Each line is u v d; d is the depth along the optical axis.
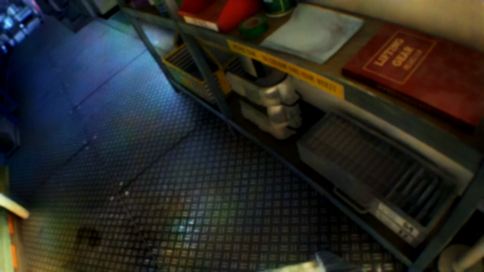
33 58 3.593
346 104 0.734
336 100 0.764
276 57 0.494
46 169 1.656
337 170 0.665
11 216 1.461
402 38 0.373
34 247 1.306
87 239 1.173
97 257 1.093
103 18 2.994
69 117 1.901
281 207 0.873
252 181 0.976
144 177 1.227
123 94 1.723
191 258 0.916
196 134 1.231
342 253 0.707
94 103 1.839
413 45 0.356
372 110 0.367
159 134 1.344
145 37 1.225
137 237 1.063
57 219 1.341
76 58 2.597
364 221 0.630
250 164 1.019
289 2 0.558
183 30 0.770
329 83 0.413
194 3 0.739
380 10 0.435
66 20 4.047
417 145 0.577
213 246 0.906
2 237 1.273
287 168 0.940
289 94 0.757
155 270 0.948
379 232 0.610
